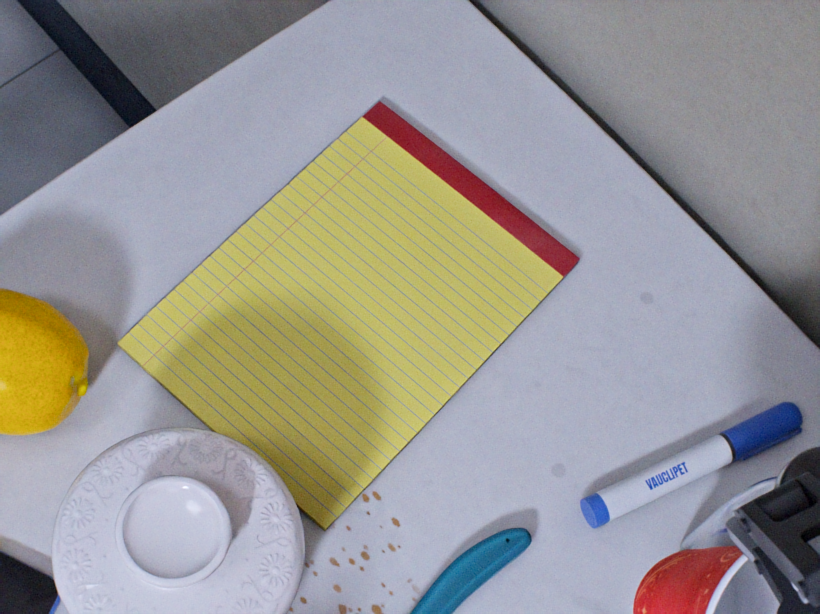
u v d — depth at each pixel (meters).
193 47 1.292
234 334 0.717
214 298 0.724
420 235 0.746
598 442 0.712
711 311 0.747
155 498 0.573
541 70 0.802
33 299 0.662
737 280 0.755
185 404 0.700
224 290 0.726
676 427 0.718
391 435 0.701
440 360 0.718
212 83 0.783
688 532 0.696
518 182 0.770
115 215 0.746
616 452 0.711
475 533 0.689
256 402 0.703
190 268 0.736
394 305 0.729
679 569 0.498
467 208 0.755
